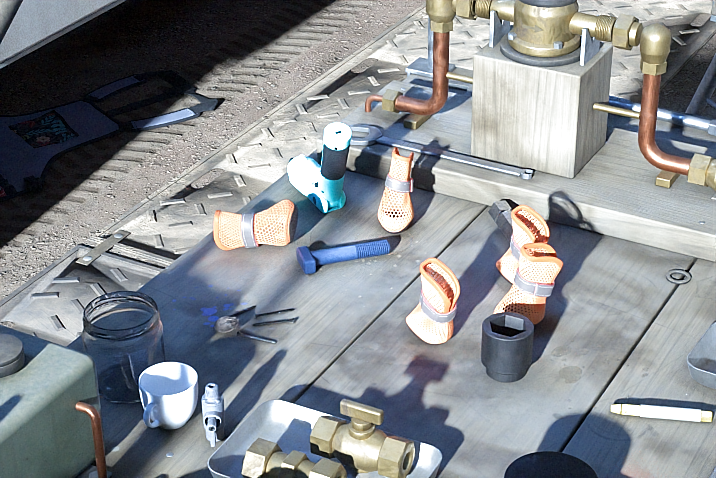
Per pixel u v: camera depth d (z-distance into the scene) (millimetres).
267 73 4516
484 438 1593
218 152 4064
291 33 4777
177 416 1590
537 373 1693
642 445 1580
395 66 4539
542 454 1474
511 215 1805
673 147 2084
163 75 4499
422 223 1987
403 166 1933
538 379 1683
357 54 4620
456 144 2099
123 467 1558
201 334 1768
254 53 4645
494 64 1985
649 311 1799
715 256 1888
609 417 1622
